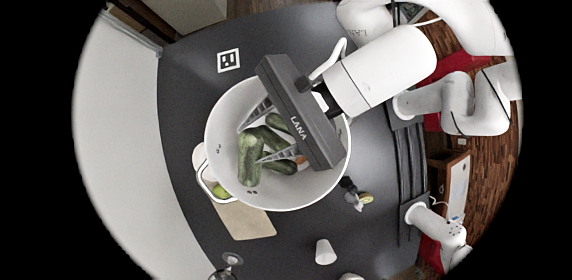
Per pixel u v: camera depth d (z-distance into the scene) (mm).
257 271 502
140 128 449
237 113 420
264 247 520
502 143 586
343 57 201
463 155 987
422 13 956
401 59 134
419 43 121
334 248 518
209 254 508
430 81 1116
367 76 154
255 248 518
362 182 547
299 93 144
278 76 138
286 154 255
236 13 1519
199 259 449
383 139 561
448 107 274
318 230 529
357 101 169
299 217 535
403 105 495
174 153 556
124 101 376
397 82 147
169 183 532
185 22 1294
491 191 622
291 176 501
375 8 153
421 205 493
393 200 537
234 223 528
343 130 316
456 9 83
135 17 797
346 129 296
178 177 547
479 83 186
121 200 251
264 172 499
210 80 582
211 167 286
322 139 136
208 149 297
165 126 566
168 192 503
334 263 508
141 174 392
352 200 486
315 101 153
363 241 520
